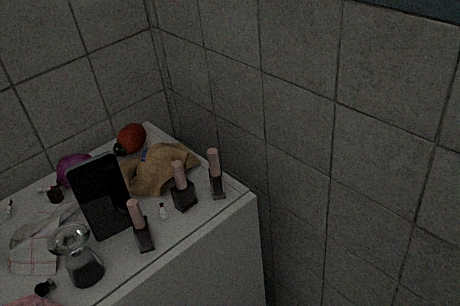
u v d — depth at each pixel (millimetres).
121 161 879
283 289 1097
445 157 532
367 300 827
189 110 991
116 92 930
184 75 926
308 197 803
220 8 719
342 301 901
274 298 1173
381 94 557
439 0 442
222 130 922
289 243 949
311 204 807
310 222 841
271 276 1113
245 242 810
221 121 906
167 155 789
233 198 763
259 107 777
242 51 732
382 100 561
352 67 571
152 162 791
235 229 766
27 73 784
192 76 903
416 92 517
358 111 604
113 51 883
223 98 854
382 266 738
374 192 660
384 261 727
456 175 533
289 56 651
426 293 687
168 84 1006
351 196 707
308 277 962
